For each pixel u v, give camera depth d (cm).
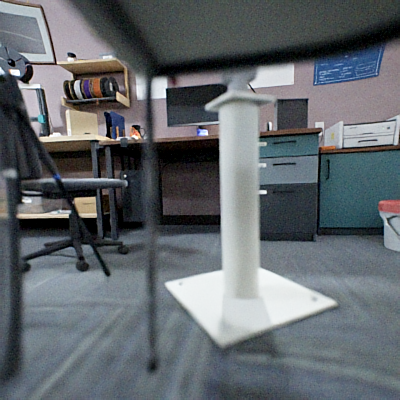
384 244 160.1
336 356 64.3
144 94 53.0
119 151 203.8
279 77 226.4
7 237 21.5
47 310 92.0
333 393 54.6
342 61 217.7
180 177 251.5
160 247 171.8
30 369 65.1
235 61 55.6
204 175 247.4
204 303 89.7
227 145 87.4
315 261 134.4
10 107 82.9
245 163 86.3
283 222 174.0
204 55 54.4
